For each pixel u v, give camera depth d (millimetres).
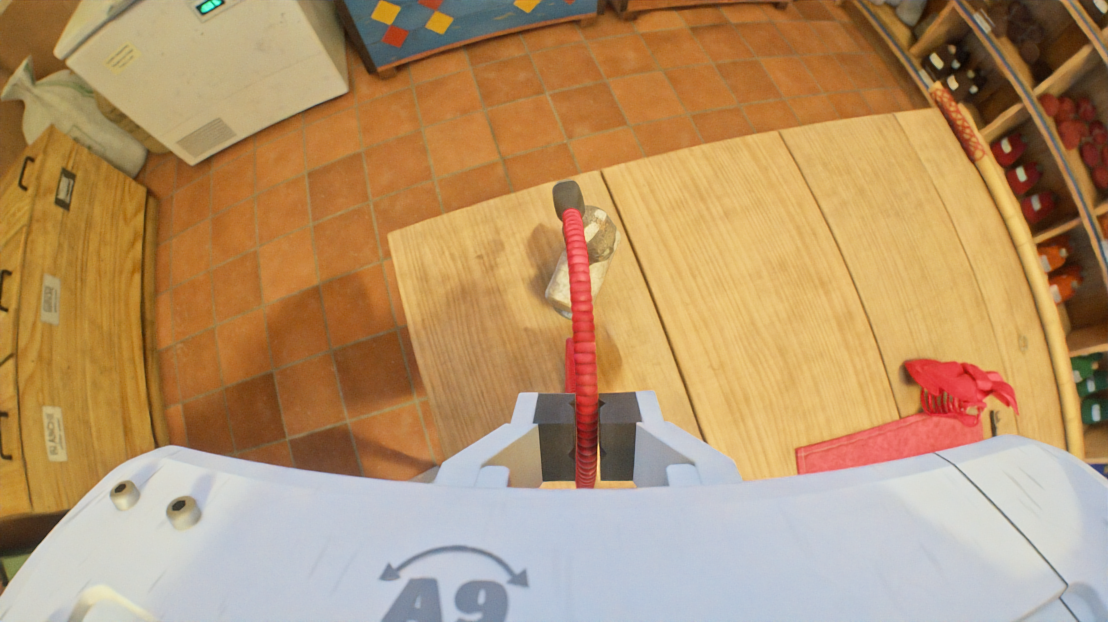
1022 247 370
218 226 1260
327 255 1235
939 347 356
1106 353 869
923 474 53
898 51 1327
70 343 742
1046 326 351
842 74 1438
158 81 869
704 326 359
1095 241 719
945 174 405
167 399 1122
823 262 374
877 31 1426
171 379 1138
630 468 98
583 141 1324
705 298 365
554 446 97
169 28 738
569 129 1334
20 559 362
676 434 87
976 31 908
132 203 1103
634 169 391
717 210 383
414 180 1290
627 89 1375
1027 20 778
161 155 1341
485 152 1312
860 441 333
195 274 1221
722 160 396
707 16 1479
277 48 1018
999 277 376
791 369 351
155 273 1221
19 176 628
